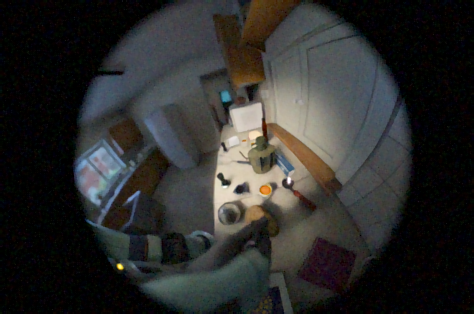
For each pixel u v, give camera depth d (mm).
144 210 728
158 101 1374
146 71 659
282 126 694
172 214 1176
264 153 380
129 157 1332
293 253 169
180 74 1176
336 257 85
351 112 146
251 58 491
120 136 955
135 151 1564
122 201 695
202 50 952
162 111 1121
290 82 386
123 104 876
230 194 422
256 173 491
